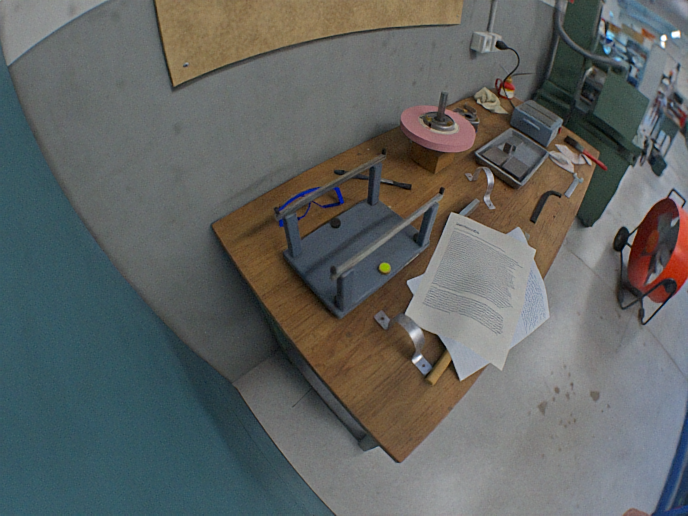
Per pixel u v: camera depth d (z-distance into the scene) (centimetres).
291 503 53.7
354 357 47.3
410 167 77.6
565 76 150.3
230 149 59.4
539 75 166.8
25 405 8.7
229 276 82.4
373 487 95.3
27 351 11.8
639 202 210.0
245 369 122.0
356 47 63.7
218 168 60.1
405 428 39.9
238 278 85.6
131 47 32.2
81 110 31.7
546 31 133.2
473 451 101.9
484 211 68.1
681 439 66.8
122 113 38.0
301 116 67.1
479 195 71.6
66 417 12.6
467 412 113.5
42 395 11.2
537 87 177.6
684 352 106.0
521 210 68.8
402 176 75.2
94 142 36.7
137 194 49.0
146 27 31.8
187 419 39.4
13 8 10.5
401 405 42.3
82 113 32.1
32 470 5.8
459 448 103.6
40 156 25.5
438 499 90.0
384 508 89.2
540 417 107.0
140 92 38.4
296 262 55.2
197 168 56.3
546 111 92.6
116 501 11.4
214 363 102.4
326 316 51.9
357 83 71.7
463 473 96.2
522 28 110.5
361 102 77.1
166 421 31.4
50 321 17.2
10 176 16.0
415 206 68.6
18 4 10.9
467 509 85.3
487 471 95.2
